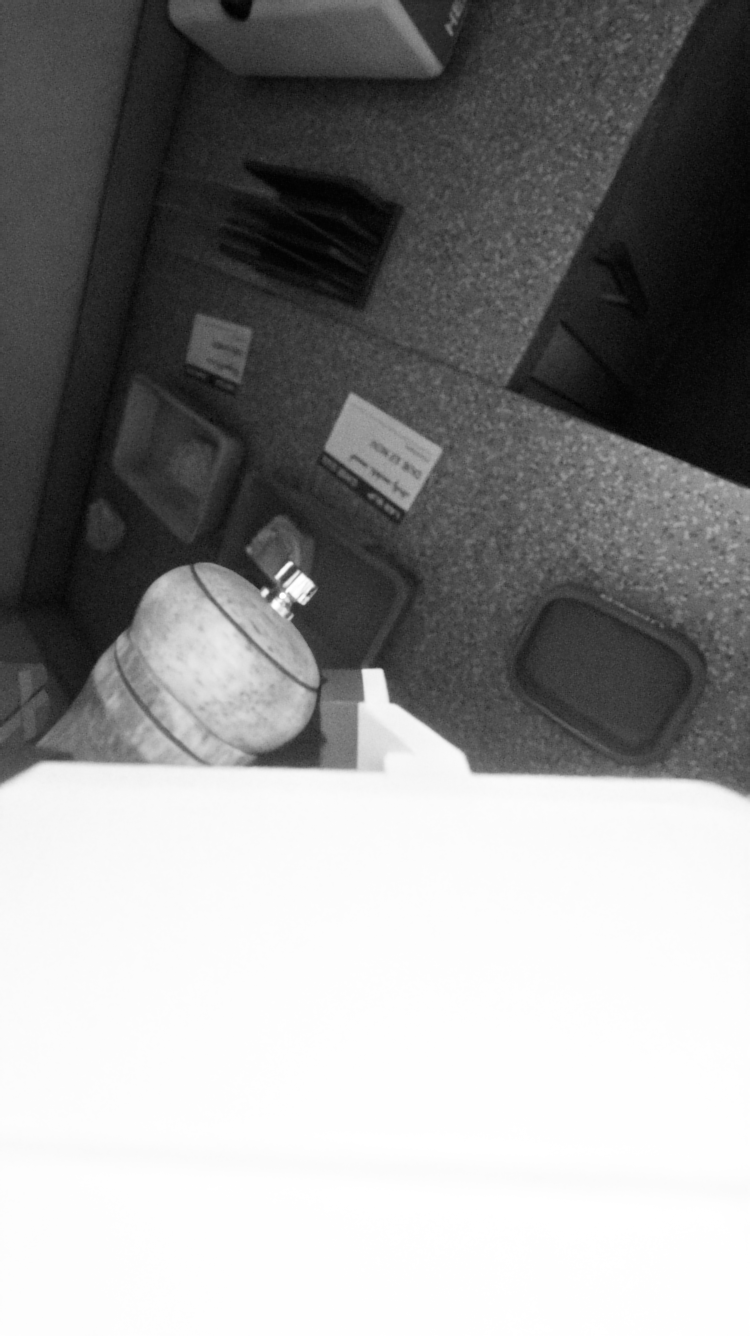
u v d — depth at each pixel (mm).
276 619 106
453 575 376
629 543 302
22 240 562
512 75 341
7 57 482
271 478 466
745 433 941
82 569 779
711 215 644
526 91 335
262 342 506
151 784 66
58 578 808
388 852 55
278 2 354
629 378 776
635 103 296
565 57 320
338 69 402
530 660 335
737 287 944
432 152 381
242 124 519
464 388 368
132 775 68
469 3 345
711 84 437
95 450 743
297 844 56
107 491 722
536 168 332
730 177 619
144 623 99
